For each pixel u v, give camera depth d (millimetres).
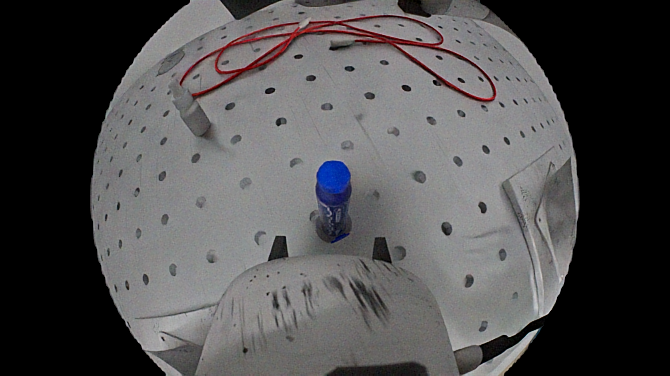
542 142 236
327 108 248
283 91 247
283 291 52
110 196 202
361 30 296
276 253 86
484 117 241
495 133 233
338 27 304
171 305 164
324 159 215
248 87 252
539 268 162
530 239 177
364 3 353
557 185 158
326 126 228
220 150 220
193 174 211
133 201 200
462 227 193
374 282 56
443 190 206
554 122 263
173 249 184
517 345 141
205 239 188
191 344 136
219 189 205
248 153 218
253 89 250
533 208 185
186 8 214
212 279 176
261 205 200
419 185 207
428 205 200
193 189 205
